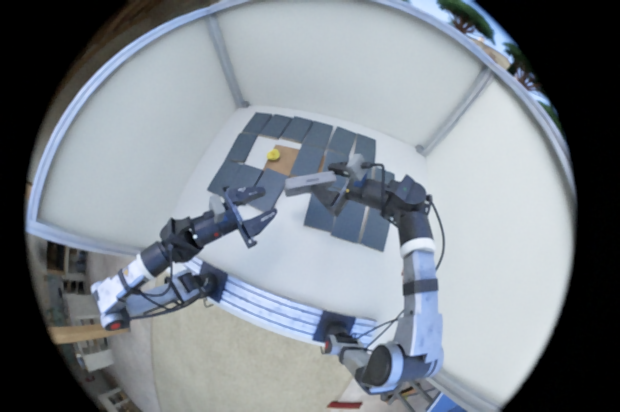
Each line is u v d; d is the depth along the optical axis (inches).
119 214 12.85
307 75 21.79
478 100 8.44
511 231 5.70
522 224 4.16
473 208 12.59
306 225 22.93
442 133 19.44
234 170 26.00
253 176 25.37
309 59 18.24
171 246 8.10
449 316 11.35
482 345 4.32
